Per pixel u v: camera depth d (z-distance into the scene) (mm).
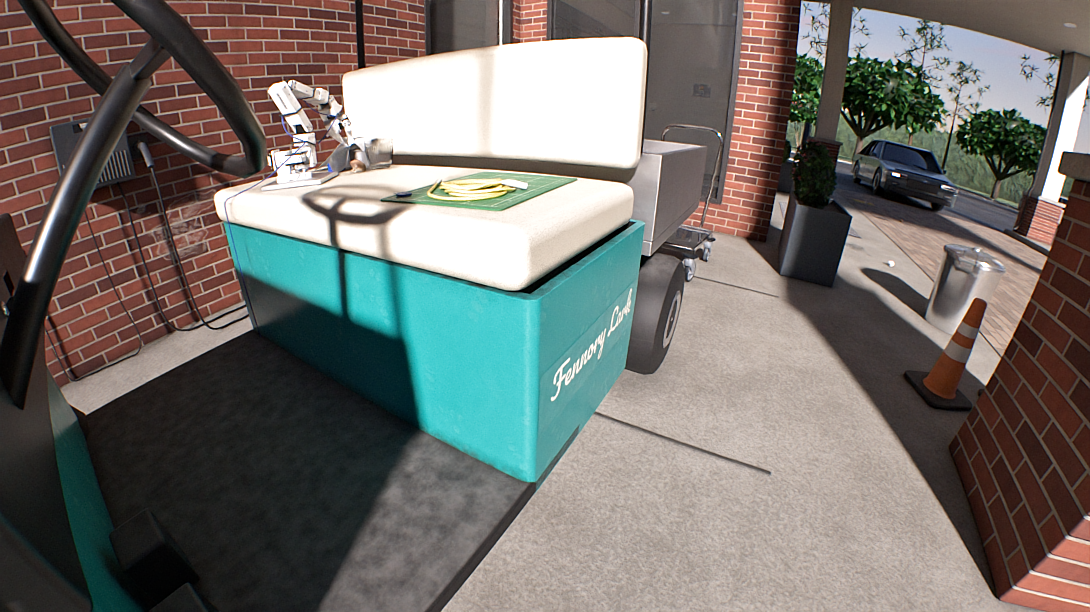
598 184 811
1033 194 4968
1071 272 591
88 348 1357
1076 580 421
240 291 2042
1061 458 523
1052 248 674
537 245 527
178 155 1539
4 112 811
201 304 1851
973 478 854
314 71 2019
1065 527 446
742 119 2904
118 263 1420
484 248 520
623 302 931
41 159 1002
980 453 857
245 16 1557
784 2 2321
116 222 1367
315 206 701
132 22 1124
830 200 2730
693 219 3485
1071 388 542
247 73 1693
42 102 932
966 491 867
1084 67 3314
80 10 916
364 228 635
